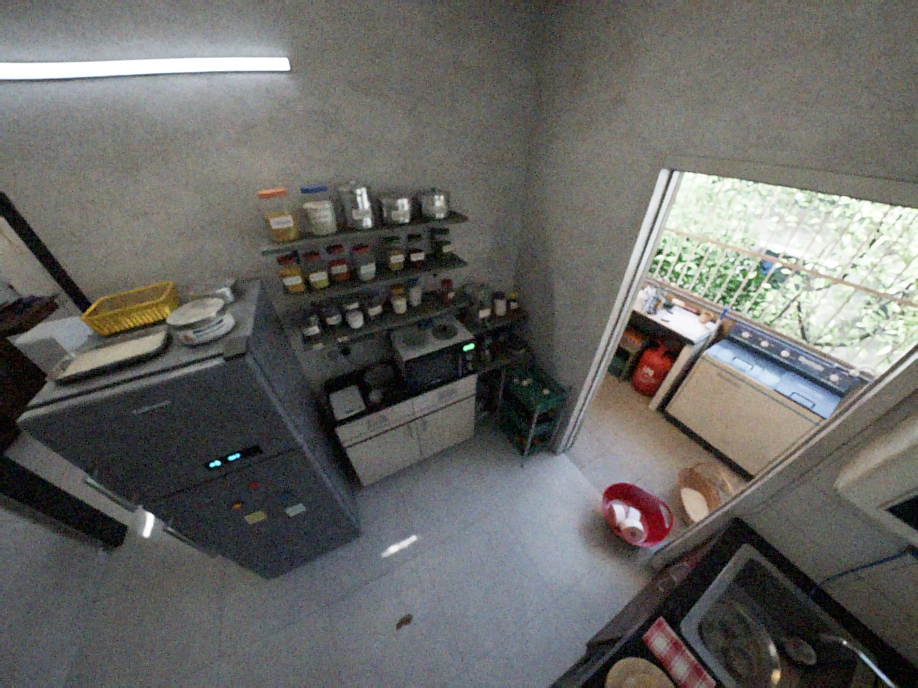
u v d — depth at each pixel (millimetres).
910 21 478
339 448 2008
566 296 1663
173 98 855
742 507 1056
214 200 1059
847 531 771
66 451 679
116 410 696
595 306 1493
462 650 1332
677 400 2315
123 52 744
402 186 1378
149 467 824
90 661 1205
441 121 1299
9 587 1090
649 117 994
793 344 1845
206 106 907
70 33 674
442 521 1853
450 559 1672
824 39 577
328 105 1073
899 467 531
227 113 944
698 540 1272
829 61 583
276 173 1112
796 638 842
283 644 1333
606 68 1067
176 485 906
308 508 1321
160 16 743
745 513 1050
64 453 678
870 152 573
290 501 1232
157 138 886
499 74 1299
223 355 784
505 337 2140
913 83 495
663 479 2034
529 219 1752
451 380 1761
